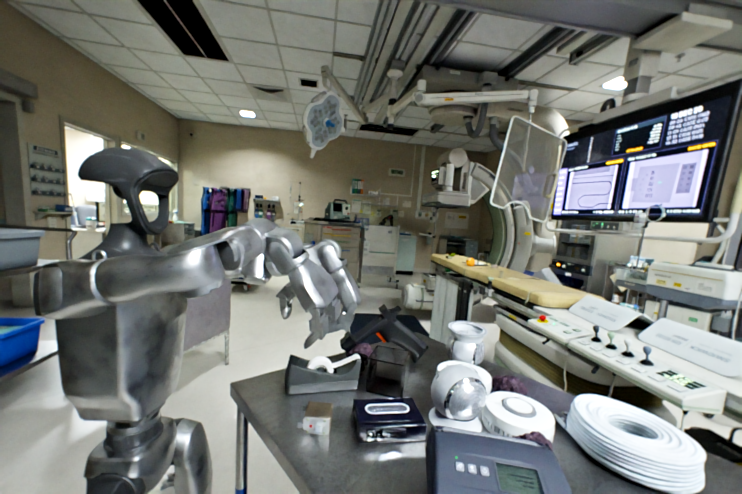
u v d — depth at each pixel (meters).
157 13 2.989
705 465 0.532
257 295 4.600
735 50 2.412
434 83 3.468
